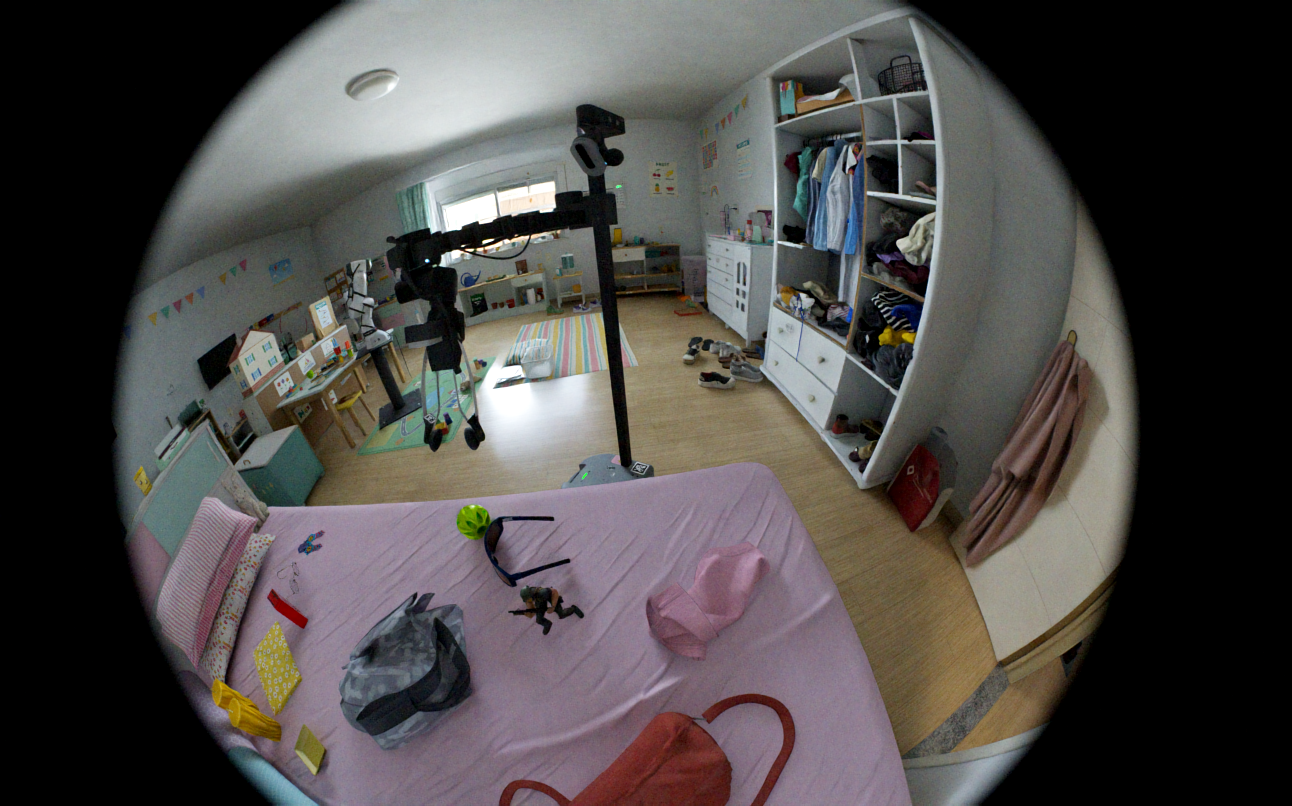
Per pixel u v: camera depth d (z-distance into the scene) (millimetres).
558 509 660
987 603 533
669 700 342
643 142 3044
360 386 2656
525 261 3743
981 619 532
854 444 1400
